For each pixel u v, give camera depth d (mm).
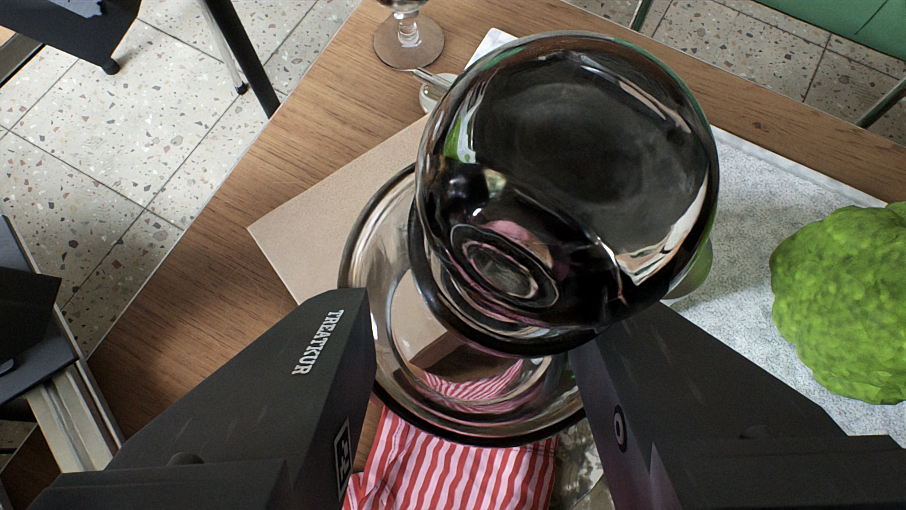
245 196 461
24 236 1231
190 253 443
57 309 421
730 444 82
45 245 1225
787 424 95
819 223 381
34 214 1248
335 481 111
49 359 377
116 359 414
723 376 108
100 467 361
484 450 374
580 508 356
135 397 406
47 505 79
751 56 1435
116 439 385
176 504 77
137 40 1411
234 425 103
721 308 433
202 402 110
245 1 1459
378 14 526
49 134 1316
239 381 116
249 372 118
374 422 403
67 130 1321
